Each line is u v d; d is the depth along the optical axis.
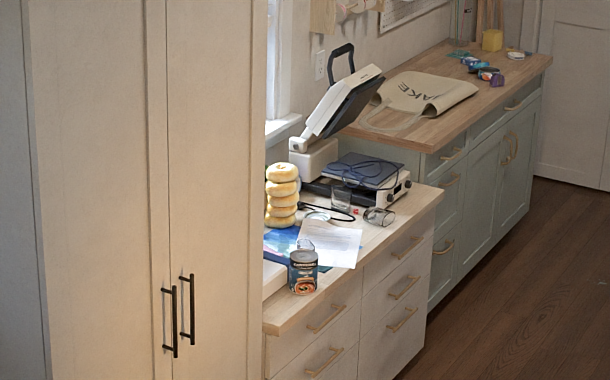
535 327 4.803
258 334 3.245
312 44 4.384
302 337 3.490
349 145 4.413
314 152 4.128
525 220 5.811
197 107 2.721
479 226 5.050
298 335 3.462
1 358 2.510
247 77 2.893
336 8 4.323
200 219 2.847
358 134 4.368
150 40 2.483
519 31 6.077
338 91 3.928
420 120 4.464
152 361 2.794
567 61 6.040
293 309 3.360
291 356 3.452
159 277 2.726
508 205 5.370
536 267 5.323
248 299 3.153
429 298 4.679
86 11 2.284
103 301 2.559
